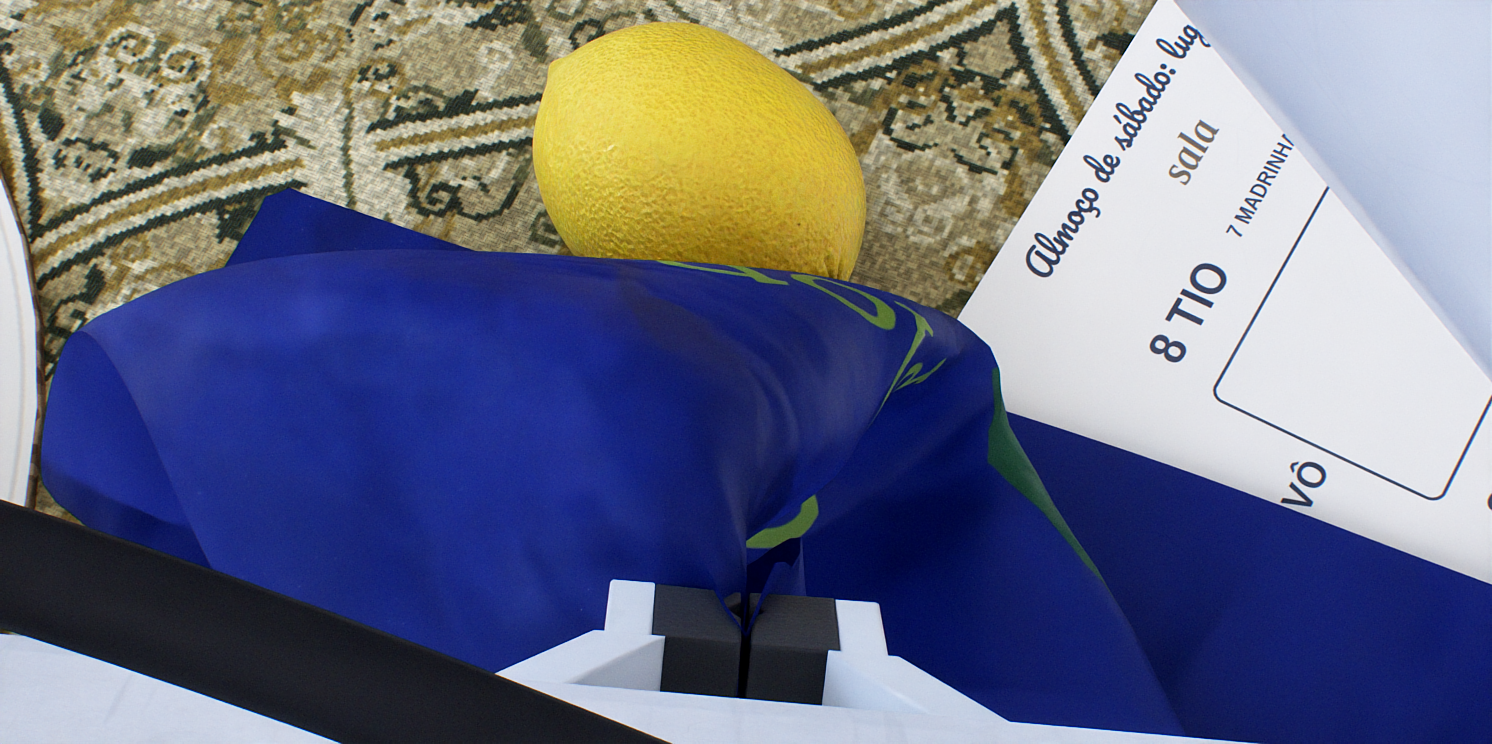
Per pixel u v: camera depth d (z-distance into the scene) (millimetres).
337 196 512
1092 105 507
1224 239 489
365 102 524
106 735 188
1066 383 475
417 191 511
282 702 97
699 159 442
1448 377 470
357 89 526
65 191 518
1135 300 483
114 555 96
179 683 98
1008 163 504
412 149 517
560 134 459
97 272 507
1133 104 506
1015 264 489
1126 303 483
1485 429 464
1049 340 480
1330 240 488
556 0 534
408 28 533
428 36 532
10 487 478
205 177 517
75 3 544
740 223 441
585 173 453
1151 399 472
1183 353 477
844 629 247
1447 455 462
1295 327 478
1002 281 487
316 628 98
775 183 443
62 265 509
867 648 242
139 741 188
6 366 493
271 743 190
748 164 442
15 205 516
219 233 510
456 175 513
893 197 502
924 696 230
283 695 97
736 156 442
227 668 97
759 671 242
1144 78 509
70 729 188
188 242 509
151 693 196
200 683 97
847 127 511
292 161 518
